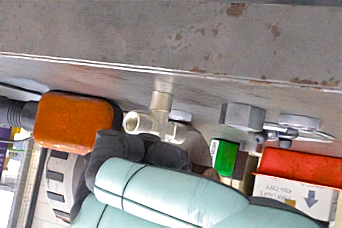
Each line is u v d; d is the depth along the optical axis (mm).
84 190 221
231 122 364
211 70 280
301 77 259
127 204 191
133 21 307
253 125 364
